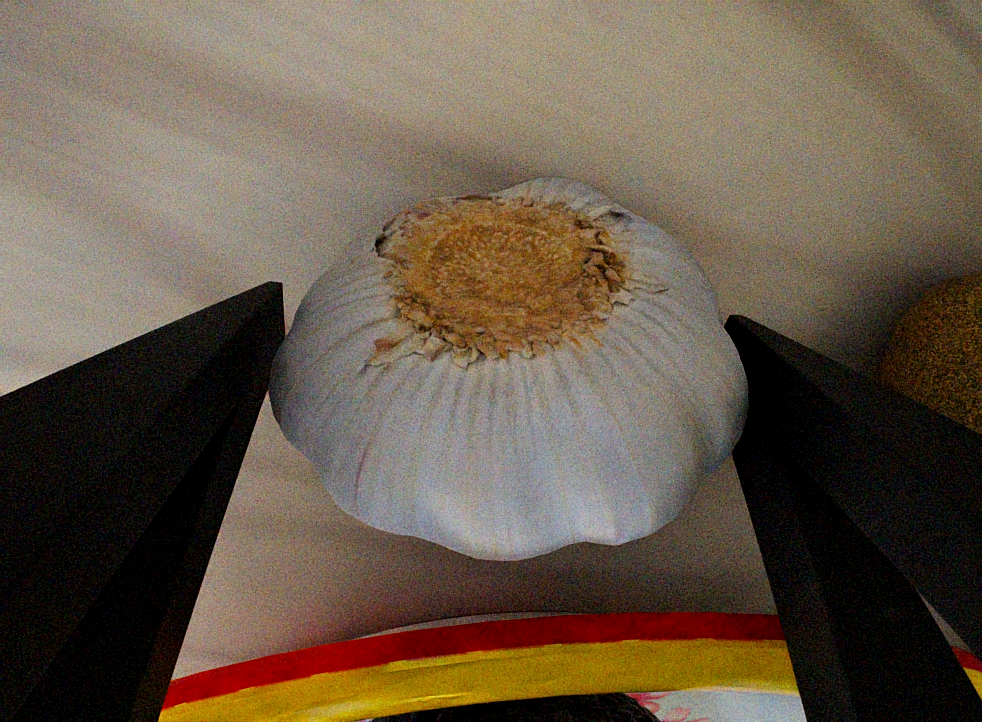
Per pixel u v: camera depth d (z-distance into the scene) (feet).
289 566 0.480
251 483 0.441
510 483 0.250
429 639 0.302
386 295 0.257
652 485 0.252
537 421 0.243
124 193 0.342
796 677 0.272
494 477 0.249
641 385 0.245
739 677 0.313
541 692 0.309
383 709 0.306
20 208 0.341
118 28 0.303
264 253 0.364
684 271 0.284
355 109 0.330
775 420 0.291
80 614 0.176
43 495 0.170
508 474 0.249
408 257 0.264
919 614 0.259
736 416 0.277
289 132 0.333
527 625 0.305
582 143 0.347
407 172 0.348
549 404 0.242
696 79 0.334
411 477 0.256
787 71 0.334
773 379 0.292
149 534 0.251
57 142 0.326
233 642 0.517
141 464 0.200
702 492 0.473
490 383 0.242
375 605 0.506
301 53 0.315
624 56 0.326
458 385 0.243
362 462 0.258
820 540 0.271
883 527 0.229
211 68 0.315
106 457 0.187
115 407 0.209
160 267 0.363
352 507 0.275
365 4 0.307
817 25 0.323
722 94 0.338
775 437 0.291
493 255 0.269
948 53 0.333
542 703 0.381
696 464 0.262
